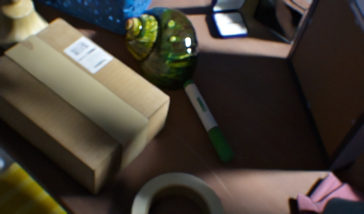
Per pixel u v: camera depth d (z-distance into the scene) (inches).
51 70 26.06
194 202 26.00
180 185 25.33
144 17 29.03
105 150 23.90
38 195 52.26
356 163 28.68
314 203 26.52
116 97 25.65
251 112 29.74
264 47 32.85
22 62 26.12
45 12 32.05
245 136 28.72
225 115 29.37
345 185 27.19
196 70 31.01
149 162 26.96
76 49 27.07
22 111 24.55
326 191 26.97
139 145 26.26
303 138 29.17
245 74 31.34
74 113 24.84
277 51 32.80
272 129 29.24
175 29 28.56
